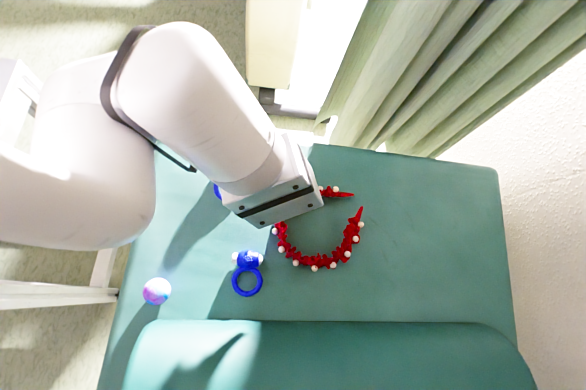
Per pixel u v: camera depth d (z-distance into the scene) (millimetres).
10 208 156
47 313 980
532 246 569
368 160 577
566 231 510
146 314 458
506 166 653
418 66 525
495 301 530
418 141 737
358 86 604
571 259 497
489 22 429
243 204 328
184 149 226
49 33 1258
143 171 213
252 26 893
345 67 666
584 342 463
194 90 189
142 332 408
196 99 193
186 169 285
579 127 511
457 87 572
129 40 209
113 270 1039
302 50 1391
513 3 392
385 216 549
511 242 616
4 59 502
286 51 971
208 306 472
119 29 1304
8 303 544
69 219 177
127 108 197
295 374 381
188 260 487
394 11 454
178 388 358
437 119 651
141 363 369
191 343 395
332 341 419
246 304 480
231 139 229
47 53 1233
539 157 578
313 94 1332
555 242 527
